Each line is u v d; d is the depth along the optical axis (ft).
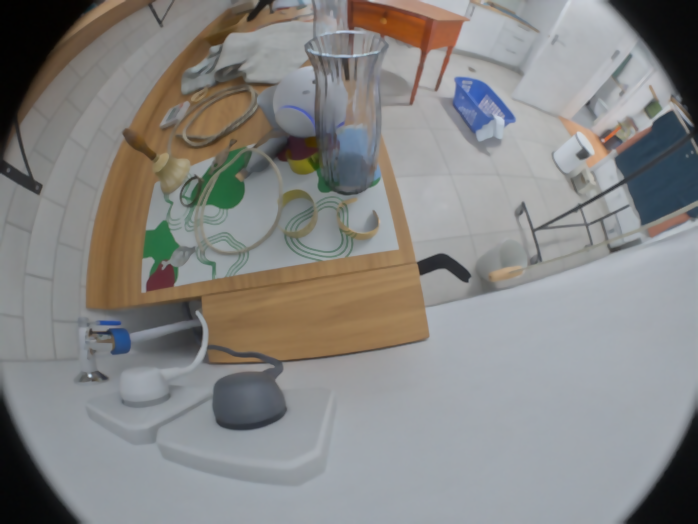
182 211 0.996
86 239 0.739
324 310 0.904
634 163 1.189
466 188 4.255
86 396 0.215
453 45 3.144
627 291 0.395
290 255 0.944
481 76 5.284
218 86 1.229
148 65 0.879
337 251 0.946
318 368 0.719
